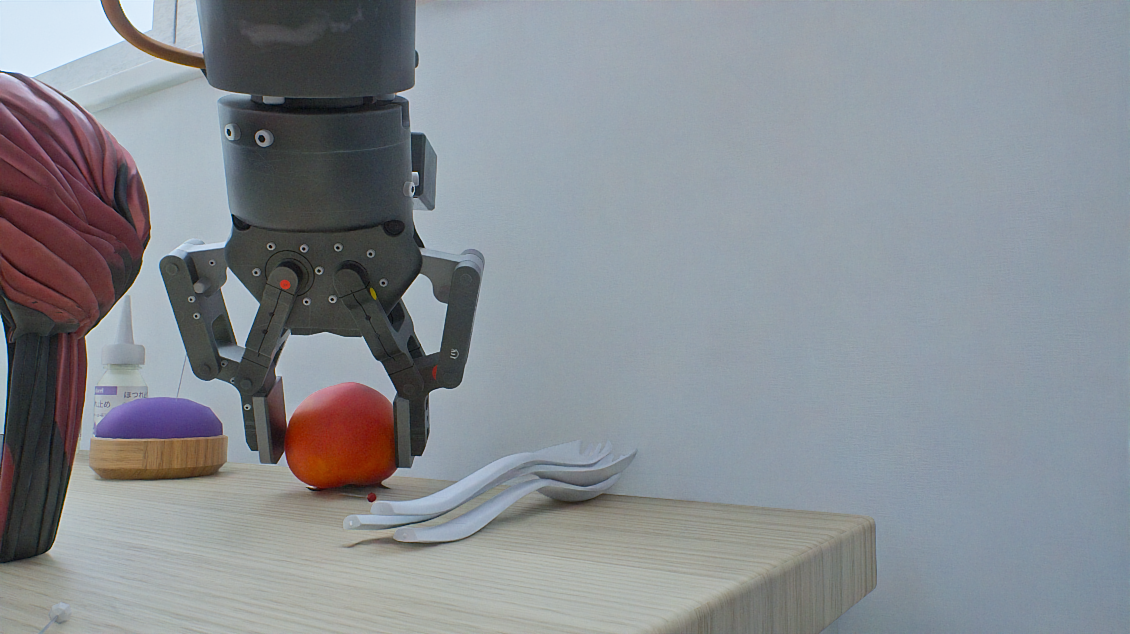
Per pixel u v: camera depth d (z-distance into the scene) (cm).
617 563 23.7
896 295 37.1
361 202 32.8
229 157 32.6
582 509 34.4
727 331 41.2
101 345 72.4
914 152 37.1
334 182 32.0
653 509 34.5
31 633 16.6
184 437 45.2
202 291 36.0
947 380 35.7
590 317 45.6
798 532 29.1
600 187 45.9
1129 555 31.7
